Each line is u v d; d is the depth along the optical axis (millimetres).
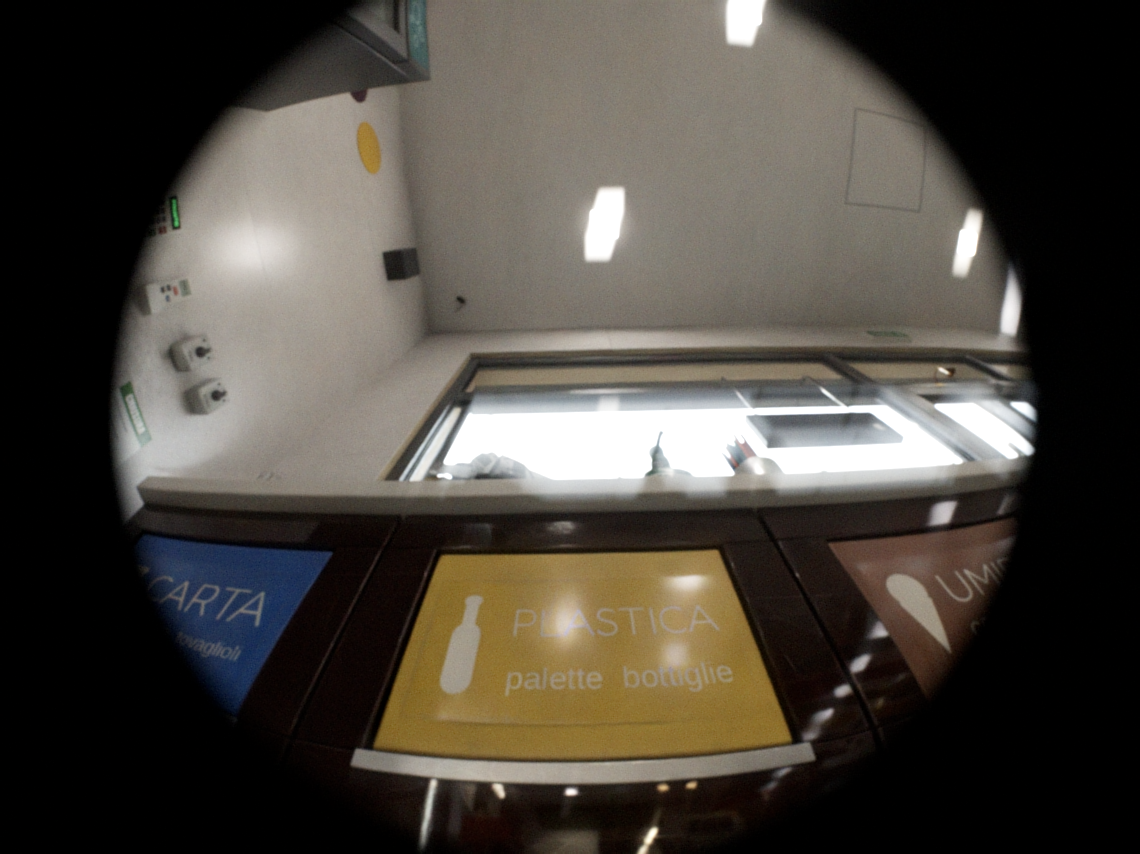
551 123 2187
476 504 422
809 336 2423
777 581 328
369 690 251
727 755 210
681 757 218
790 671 256
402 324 2267
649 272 2559
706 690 253
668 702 247
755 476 433
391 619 305
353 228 1719
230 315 1047
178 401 872
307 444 1363
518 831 179
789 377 2338
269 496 422
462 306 2562
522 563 363
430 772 205
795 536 375
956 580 308
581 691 257
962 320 2649
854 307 2636
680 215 2407
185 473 886
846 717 221
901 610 292
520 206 2389
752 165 2269
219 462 1004
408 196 2321
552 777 205
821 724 220
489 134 2211
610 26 1954
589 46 2004
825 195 2328
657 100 2127
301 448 1338
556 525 402
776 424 1326
